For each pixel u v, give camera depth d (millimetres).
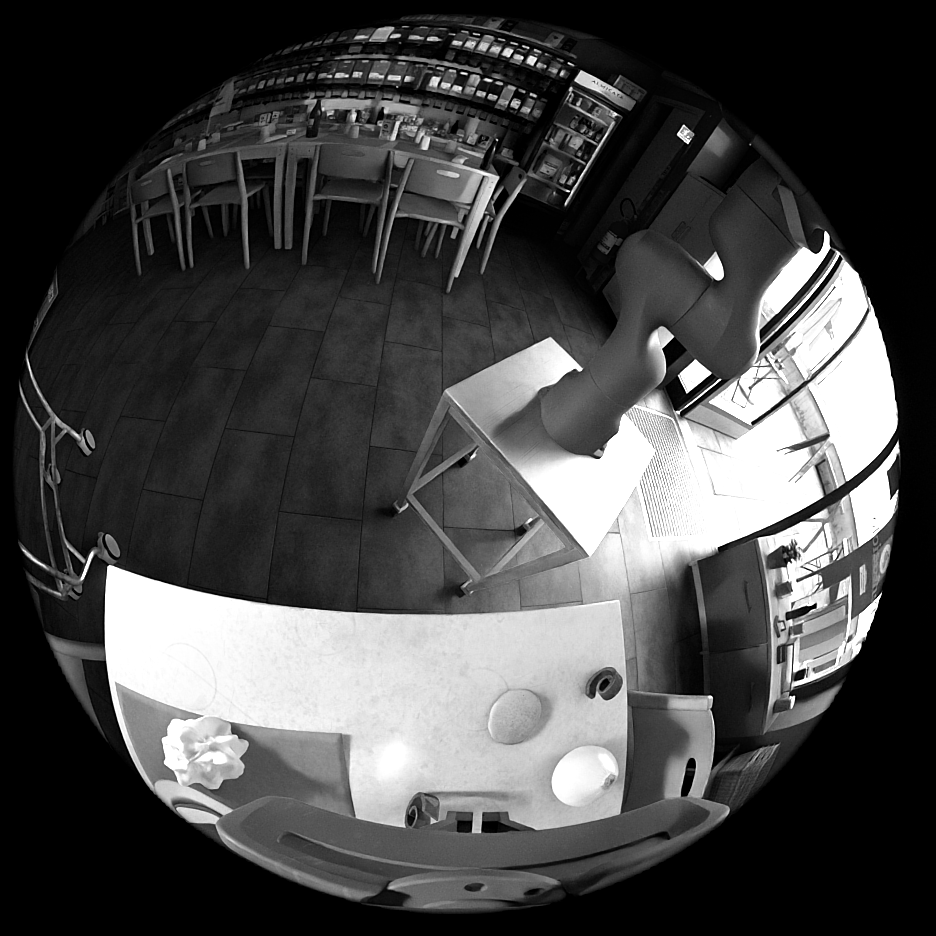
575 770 241
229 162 845
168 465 919
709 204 1275
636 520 1508
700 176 1269
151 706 171
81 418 787
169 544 814
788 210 112
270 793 180
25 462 464
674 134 1291
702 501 1797
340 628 299
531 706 305
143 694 173
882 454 467
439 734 274
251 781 179
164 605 237
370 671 288
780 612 960
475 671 319
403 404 1370
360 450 1212
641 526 1502
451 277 1751
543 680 334
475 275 2062
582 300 2444
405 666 301
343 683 274
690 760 937
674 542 1538
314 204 1676
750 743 683
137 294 1146
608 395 478
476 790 248
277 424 1145
